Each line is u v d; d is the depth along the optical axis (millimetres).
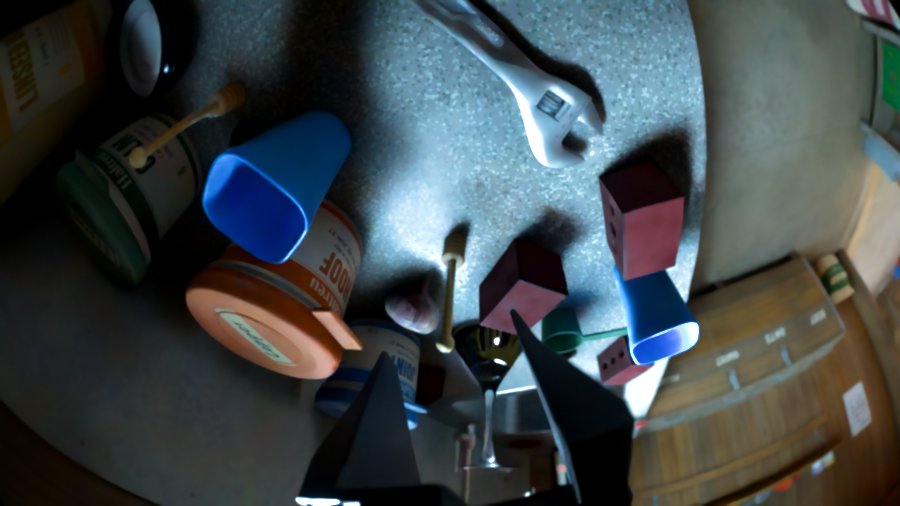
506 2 118
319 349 177
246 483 277
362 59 149
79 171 73
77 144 125
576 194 217
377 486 93
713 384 1171
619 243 197
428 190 226
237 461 283
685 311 182
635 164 188
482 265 287
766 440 1015
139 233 137
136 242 133
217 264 156
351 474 85
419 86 164
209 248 295
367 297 342
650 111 155
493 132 186
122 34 62
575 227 242
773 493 716
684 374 1320
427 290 301
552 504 56
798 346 888
